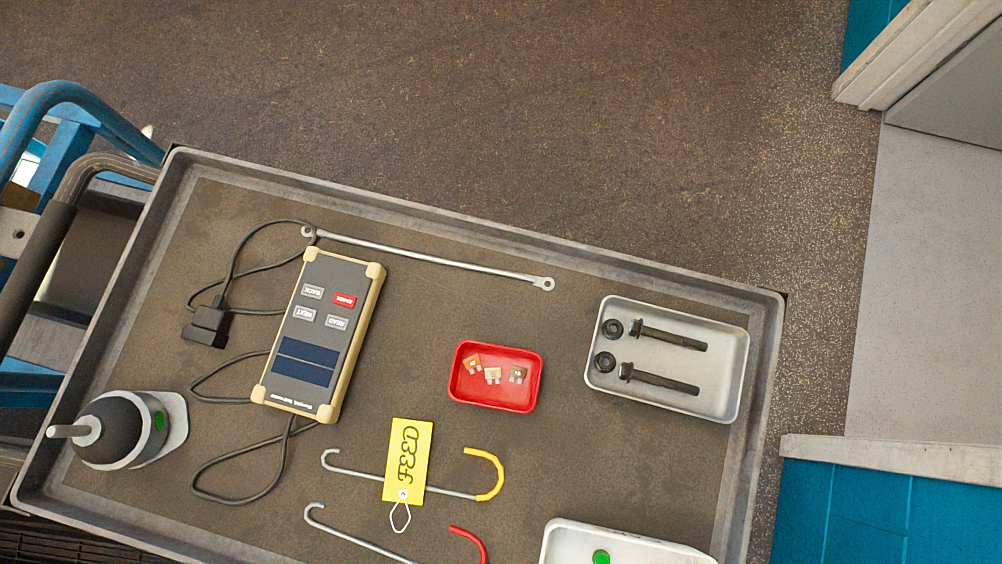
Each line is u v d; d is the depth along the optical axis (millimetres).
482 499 575
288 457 599
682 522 566
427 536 573
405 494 580
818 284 1432
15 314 601
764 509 1300
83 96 708
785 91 1580
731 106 1574
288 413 611
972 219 1459
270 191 682
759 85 1588
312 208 673
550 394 605
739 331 592
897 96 1482
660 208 1503
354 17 1705
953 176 1492
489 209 1522
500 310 631
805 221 1478
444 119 1600
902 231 1458
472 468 588
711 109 1574
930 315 1399
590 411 599
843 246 1456
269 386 586
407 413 606
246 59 1681
